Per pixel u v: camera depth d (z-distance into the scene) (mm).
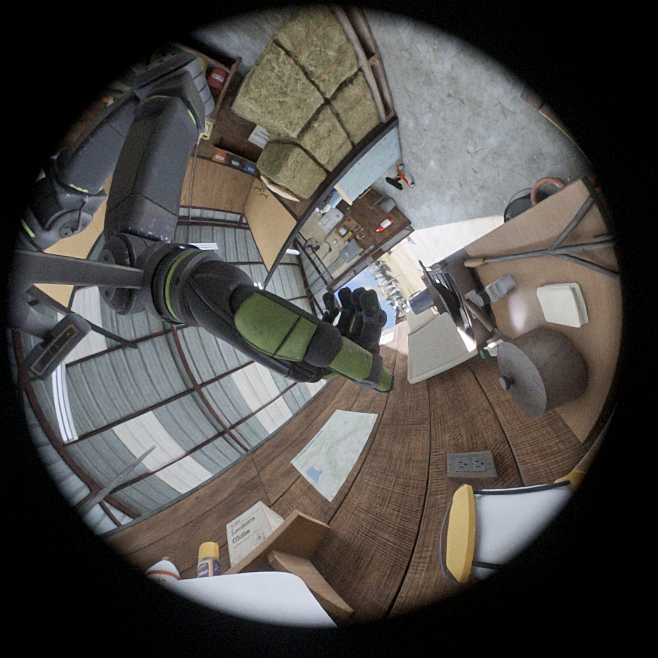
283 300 54
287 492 162
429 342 337
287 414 2660
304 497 139
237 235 2331
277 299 52
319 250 3217
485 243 96
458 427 133
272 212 1290
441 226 864
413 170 524
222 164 802
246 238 2536
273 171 526
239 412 1798
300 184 665
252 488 171
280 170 491
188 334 1439
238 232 2351
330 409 655
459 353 255
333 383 1026
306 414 705
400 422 306
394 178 805
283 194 762
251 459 351
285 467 285
